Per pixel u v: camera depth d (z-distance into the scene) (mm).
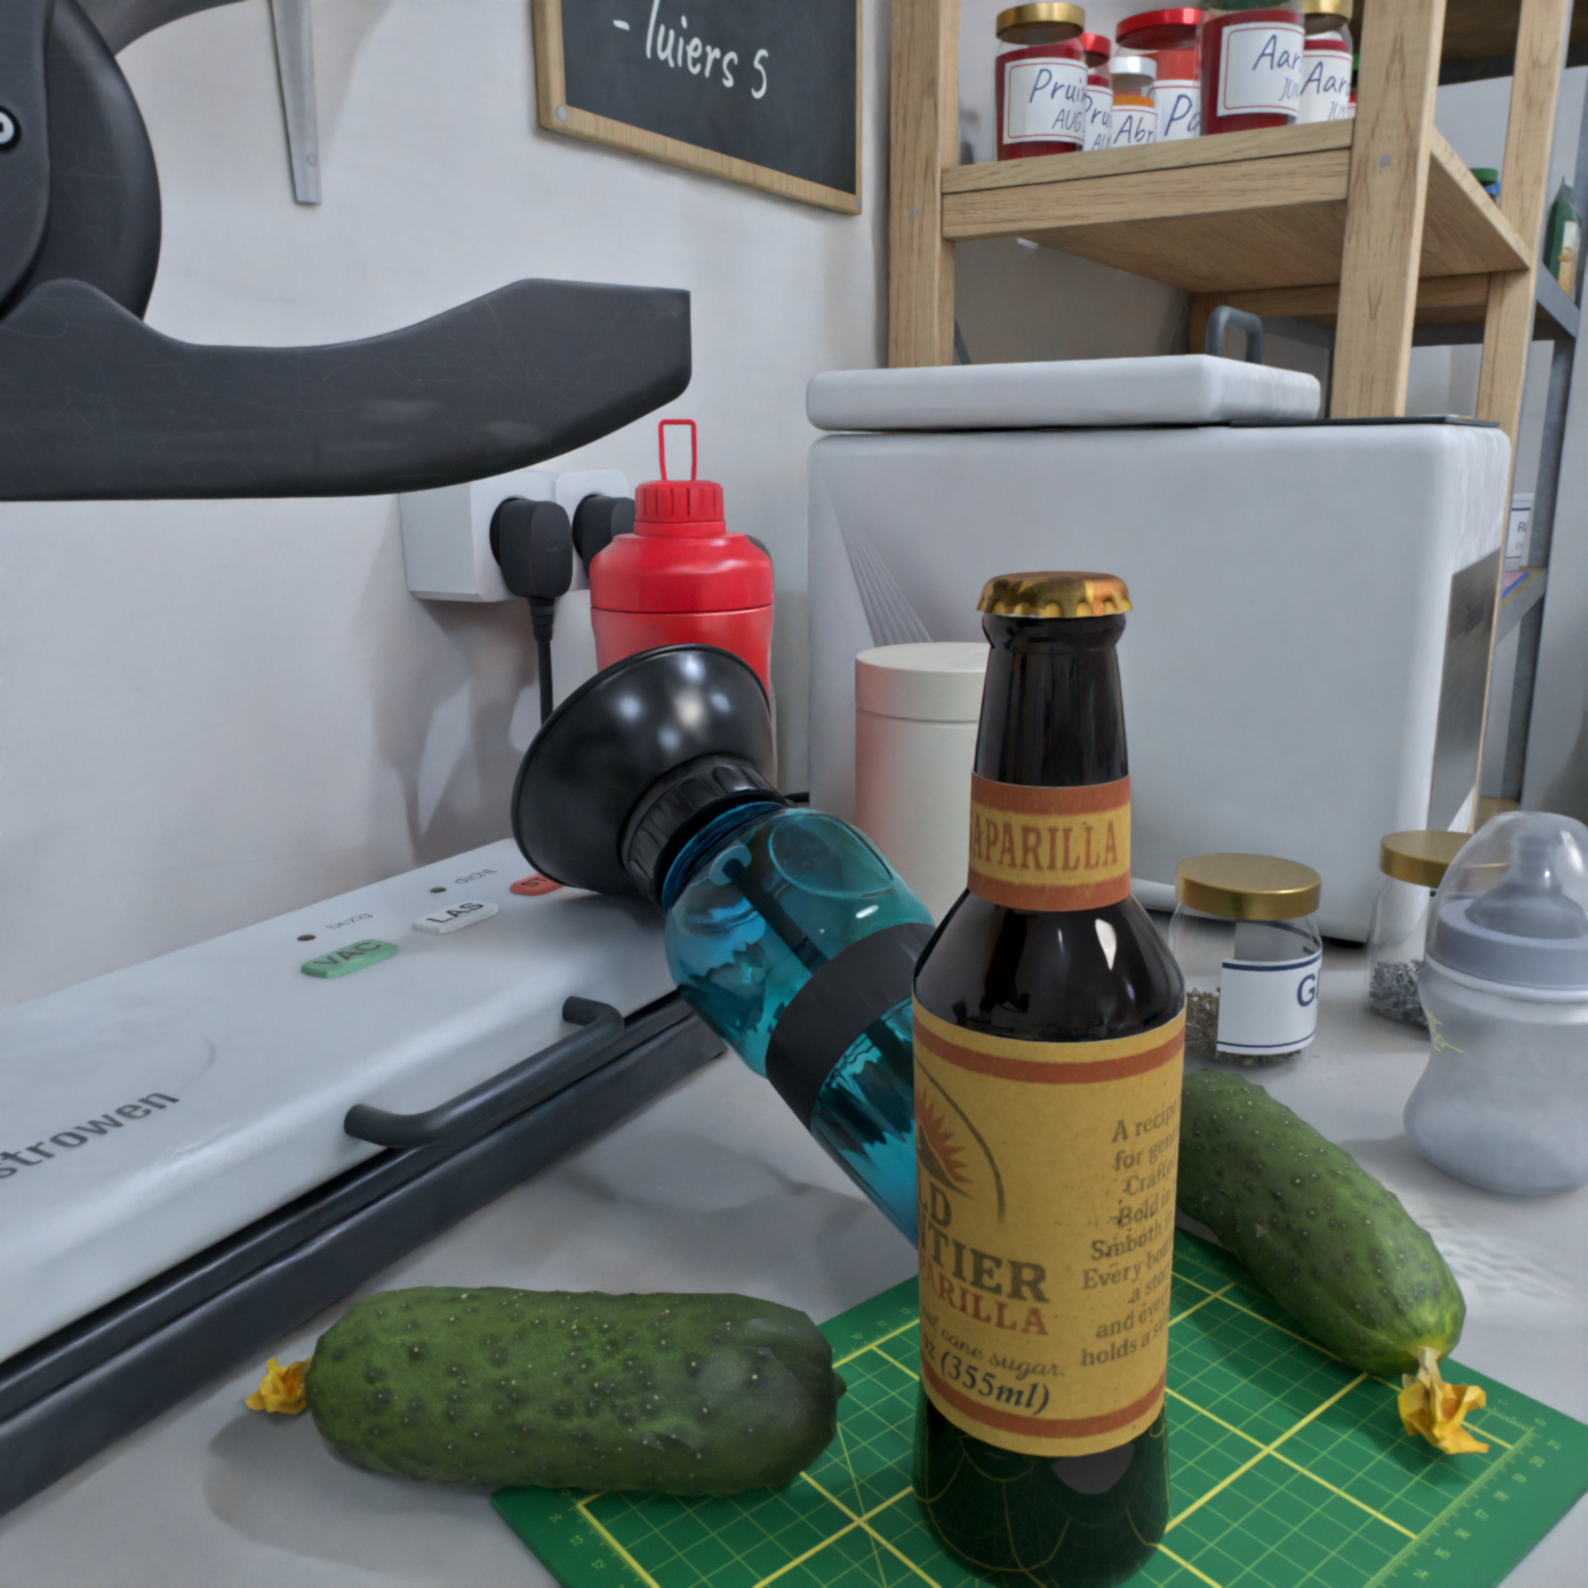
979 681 670
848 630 858
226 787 672
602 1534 351
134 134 169
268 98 652
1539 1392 408
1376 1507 359
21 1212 354
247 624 672
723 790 526
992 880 306
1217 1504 360
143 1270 374
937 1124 316
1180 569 749
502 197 784
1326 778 733
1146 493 750
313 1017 473
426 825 786
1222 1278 457
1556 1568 345
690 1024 592
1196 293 1829
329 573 710
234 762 674
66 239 168
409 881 622
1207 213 1015
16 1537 359
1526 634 2539
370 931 558
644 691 534
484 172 770
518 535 727
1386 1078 609
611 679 534
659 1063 573
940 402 798
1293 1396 400
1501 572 1752
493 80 769
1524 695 2560
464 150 756
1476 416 1698
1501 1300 451
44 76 156
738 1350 346
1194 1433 385
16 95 153
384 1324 368
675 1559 343
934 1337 332
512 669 832
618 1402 344
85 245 169
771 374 1034
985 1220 311
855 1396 401
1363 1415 393
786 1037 462
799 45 996
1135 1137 304
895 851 703
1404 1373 394
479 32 757
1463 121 2841
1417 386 2974
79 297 160
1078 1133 300
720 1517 356
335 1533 358
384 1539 356
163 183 612
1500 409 1683
